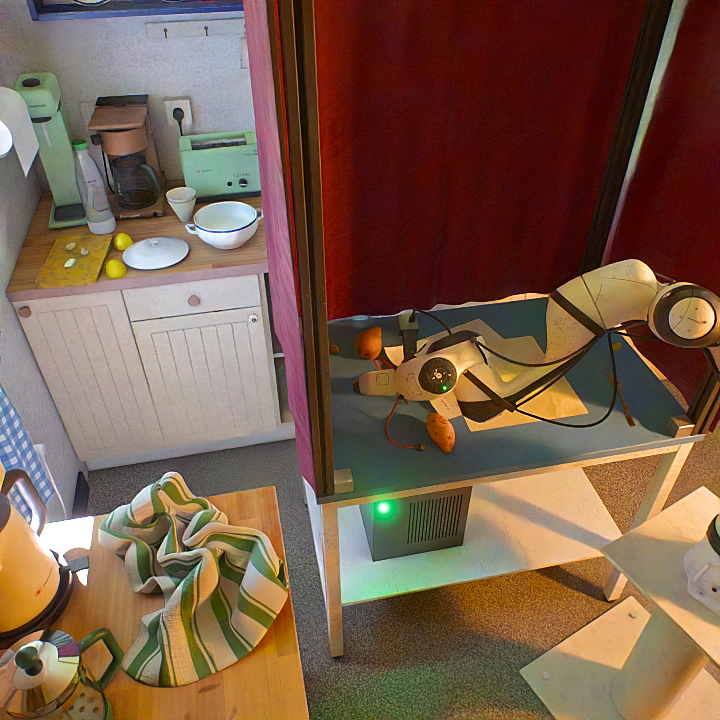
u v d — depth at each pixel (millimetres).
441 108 1494
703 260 1438
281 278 1198
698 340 1051
